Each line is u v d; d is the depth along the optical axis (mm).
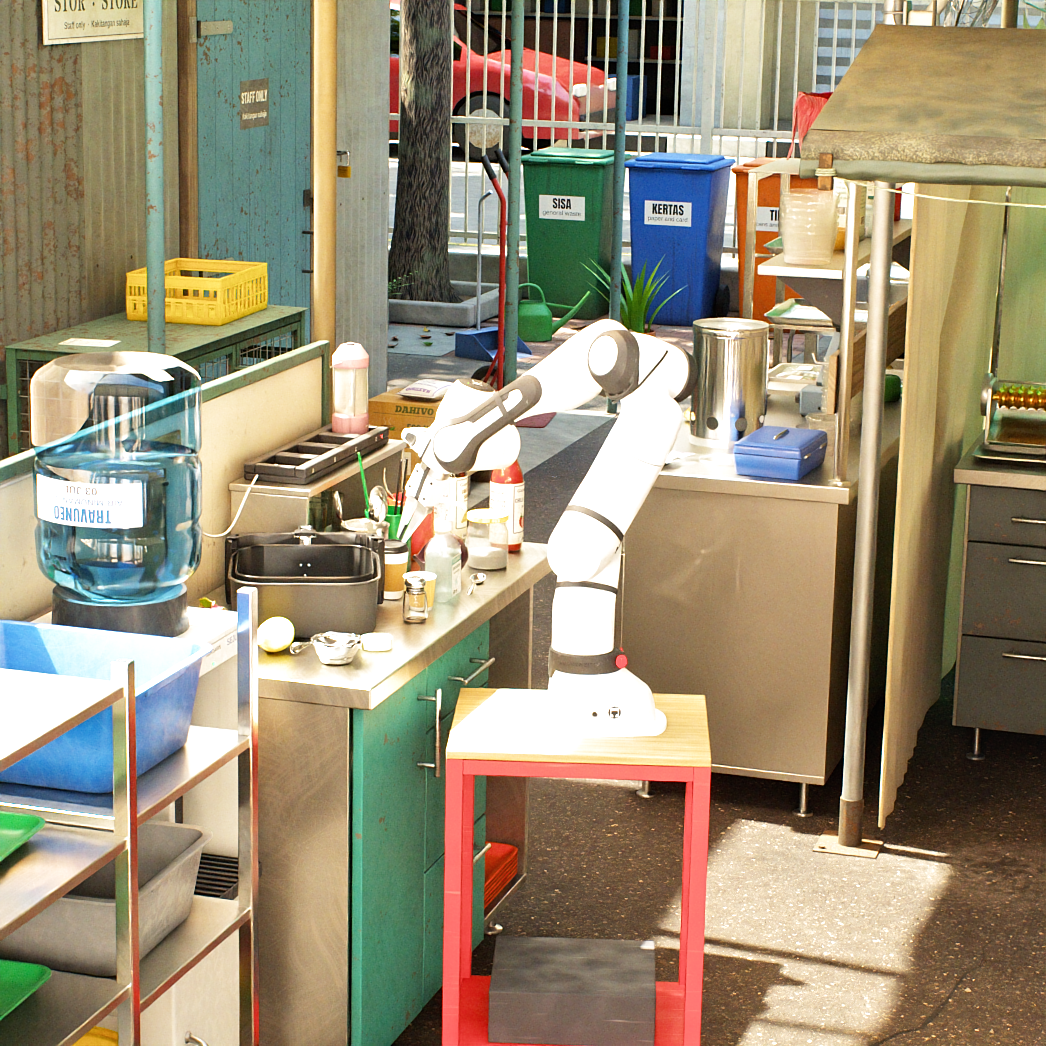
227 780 4368
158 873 3745
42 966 3566
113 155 7736
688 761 4408
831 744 6249
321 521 5503
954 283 7012
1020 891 5815
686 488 6109
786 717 6191
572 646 4509
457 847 4458
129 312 7598
